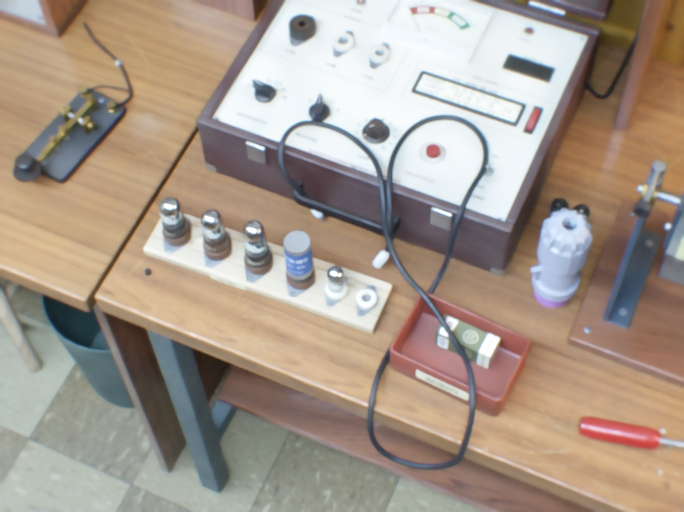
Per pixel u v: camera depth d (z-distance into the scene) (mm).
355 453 2052
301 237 1492
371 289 1550
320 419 2086
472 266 1583
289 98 1604
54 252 1653
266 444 2299
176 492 2256
